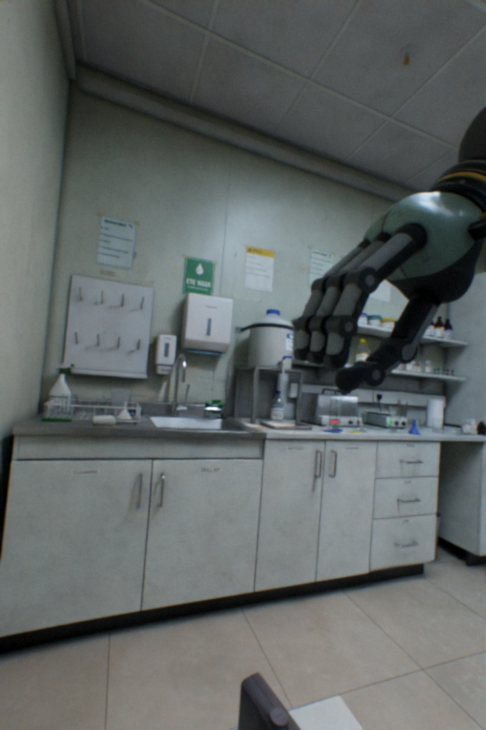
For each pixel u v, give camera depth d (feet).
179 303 6.846
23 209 4.089
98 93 6.227
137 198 6.545
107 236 6.339
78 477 4.280
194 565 4.824
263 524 5.220
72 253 6.130
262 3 5.044
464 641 4.981
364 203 8.562
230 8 5.137
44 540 4.141
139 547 4.550
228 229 7.229
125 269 6.466
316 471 5.570
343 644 4.690
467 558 7.223
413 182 8.846
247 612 5.179
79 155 6.174
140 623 4.767
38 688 3.751
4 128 3.347
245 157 7.373
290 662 4.313
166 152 6.749
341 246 8.299
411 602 5.772
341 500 5.752
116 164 6.405
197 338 6.544
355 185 8.370
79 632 4.486
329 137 7.495
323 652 4.520
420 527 6.415
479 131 0.865
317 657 4.429
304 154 7.920
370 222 8.631
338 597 5.736
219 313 6.705
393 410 8.855
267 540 5.245
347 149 7.823
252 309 7.429
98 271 6.291
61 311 6.065
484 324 8.650
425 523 6.463
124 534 4.480
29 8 3.850
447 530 7.677
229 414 7.202
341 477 5.752
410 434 6.412
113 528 4.431
